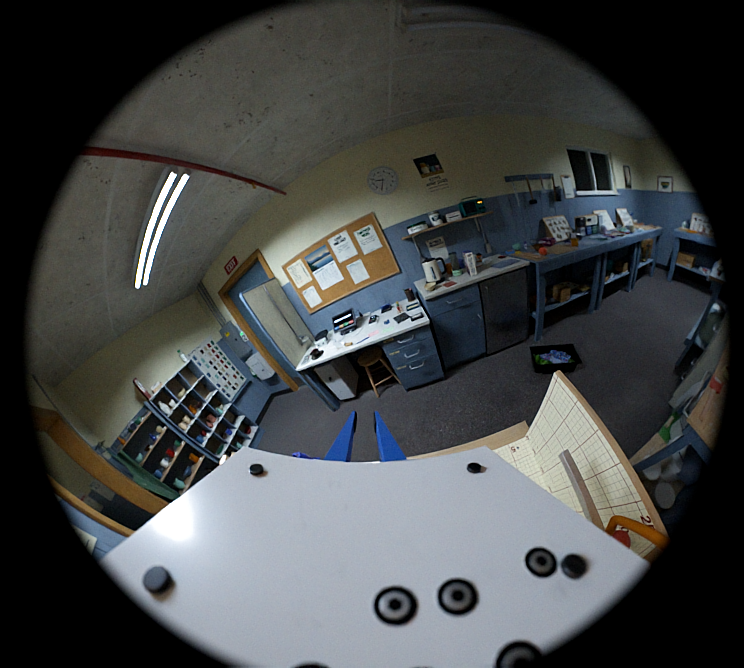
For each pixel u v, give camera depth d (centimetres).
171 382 121.6
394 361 152.5
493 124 59.9
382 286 177.0
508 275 111.7
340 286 177.0
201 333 185.4
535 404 95.6
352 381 200.6
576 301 134.6
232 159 45.8
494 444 34.0
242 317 208.8
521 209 110.6
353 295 183.8
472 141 78.9
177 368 135.6
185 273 117.4
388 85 30.8
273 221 135.7
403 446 128.1
